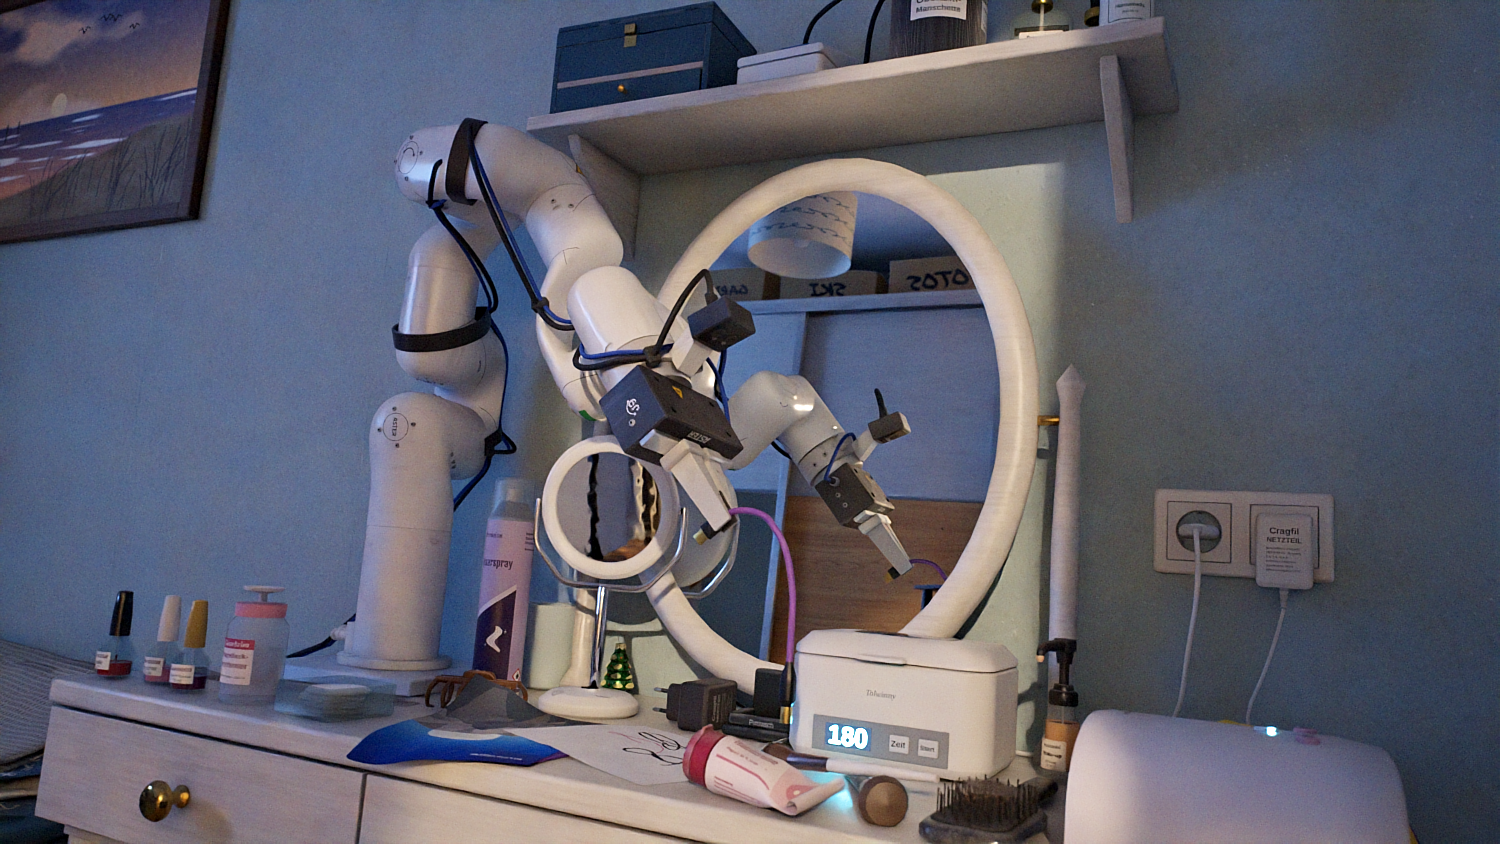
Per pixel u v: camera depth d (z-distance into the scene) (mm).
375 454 1179
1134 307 1036
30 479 1832
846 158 1206
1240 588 956
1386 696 893
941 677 822
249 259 1657
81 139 1902
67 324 1854
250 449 1588
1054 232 1084
